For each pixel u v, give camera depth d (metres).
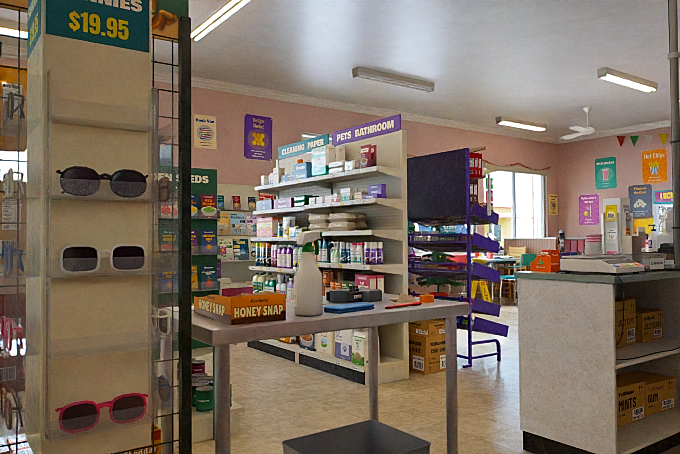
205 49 6.018
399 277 4.415
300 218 5.612
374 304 1.840
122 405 0.901
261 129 7.643
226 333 1.364
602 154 10.843
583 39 5.801
